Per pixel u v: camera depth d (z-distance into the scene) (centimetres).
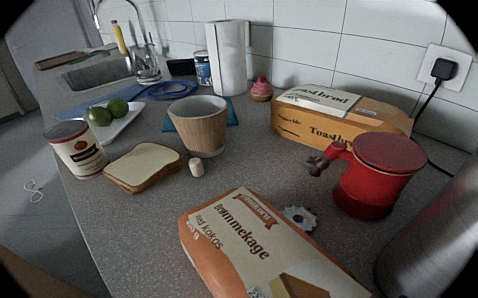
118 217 33.0
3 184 165.7
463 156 39.2
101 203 35.4
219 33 54.7
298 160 41.5
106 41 184.9
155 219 32.5
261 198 27.8
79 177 40.3
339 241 27.9
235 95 67.6
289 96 40.9
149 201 35.4
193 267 26.3
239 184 37.3
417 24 35.6
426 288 15.7
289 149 44.3
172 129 52.0
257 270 19.7
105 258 27.5
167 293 23.8
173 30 97.0
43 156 195.7
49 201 149.1
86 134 36.6
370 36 43.3
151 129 53.9
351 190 28.8
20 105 274.4
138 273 25.8
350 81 52.3
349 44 47.6
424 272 15.7
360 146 26.3
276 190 35.8
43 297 60.9
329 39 50.3
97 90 80.3
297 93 41.3
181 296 23.5
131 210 34.0
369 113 33.5
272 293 17.9
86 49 150.6
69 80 111.6
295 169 39.5
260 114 56.9
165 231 30.7
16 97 266.1
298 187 36.0
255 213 25.1
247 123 53.6
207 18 76.7
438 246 14.5
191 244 23.0
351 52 48.3
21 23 194.1
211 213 25.8
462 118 38.0
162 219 32.4
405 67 41.6
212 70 64.1
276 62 65.8
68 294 72.5
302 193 35.0
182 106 42.6
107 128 54.8
